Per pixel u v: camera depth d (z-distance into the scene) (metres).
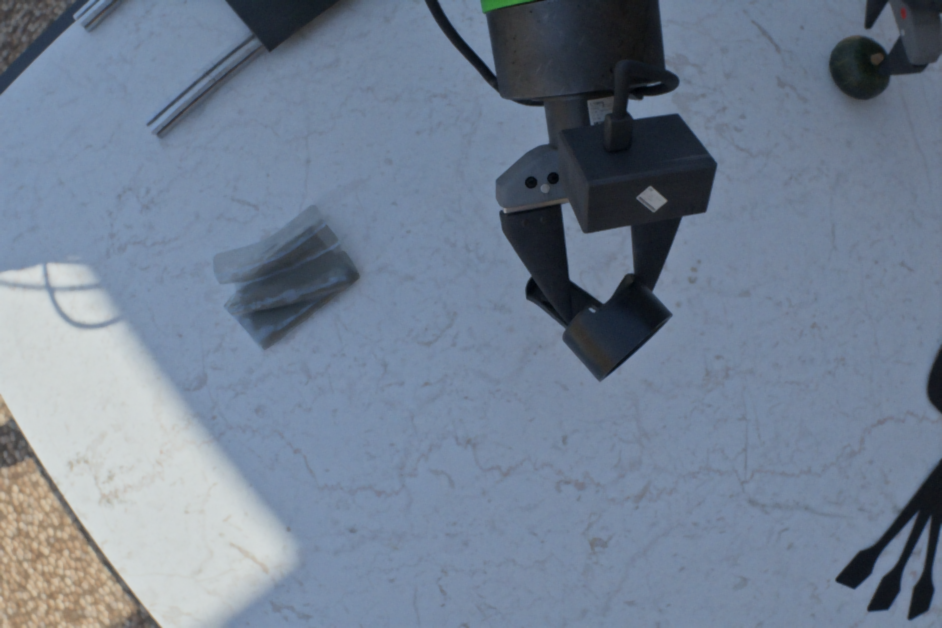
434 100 0.519
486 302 0.514
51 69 0.521
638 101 0.520
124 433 0.510
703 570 0.508
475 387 0.512
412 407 0.512
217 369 0.512
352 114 0.519
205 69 0.500
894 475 0.510
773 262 0.516
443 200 0.517
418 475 0.510
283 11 0.495
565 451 0.511
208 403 0.511
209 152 0.518
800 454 0.511
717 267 0.516
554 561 0.508
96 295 0.514
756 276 0.516
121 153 0.518
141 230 0.516
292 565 0.507
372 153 0.518
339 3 0.522
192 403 0.511
